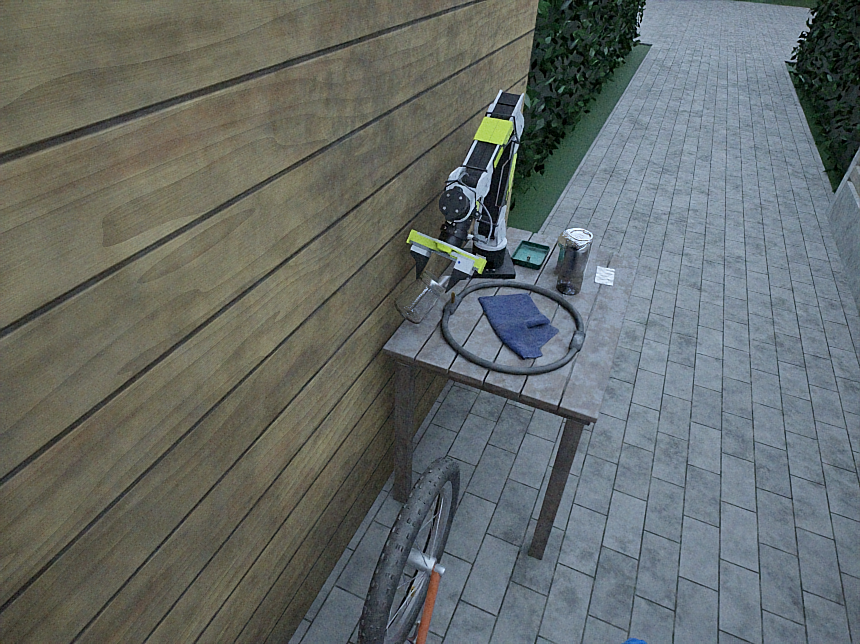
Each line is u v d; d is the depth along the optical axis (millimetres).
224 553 944
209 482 845
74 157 507
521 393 1170
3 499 537
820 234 3198
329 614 1388
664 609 1434
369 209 1085
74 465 603
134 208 582
